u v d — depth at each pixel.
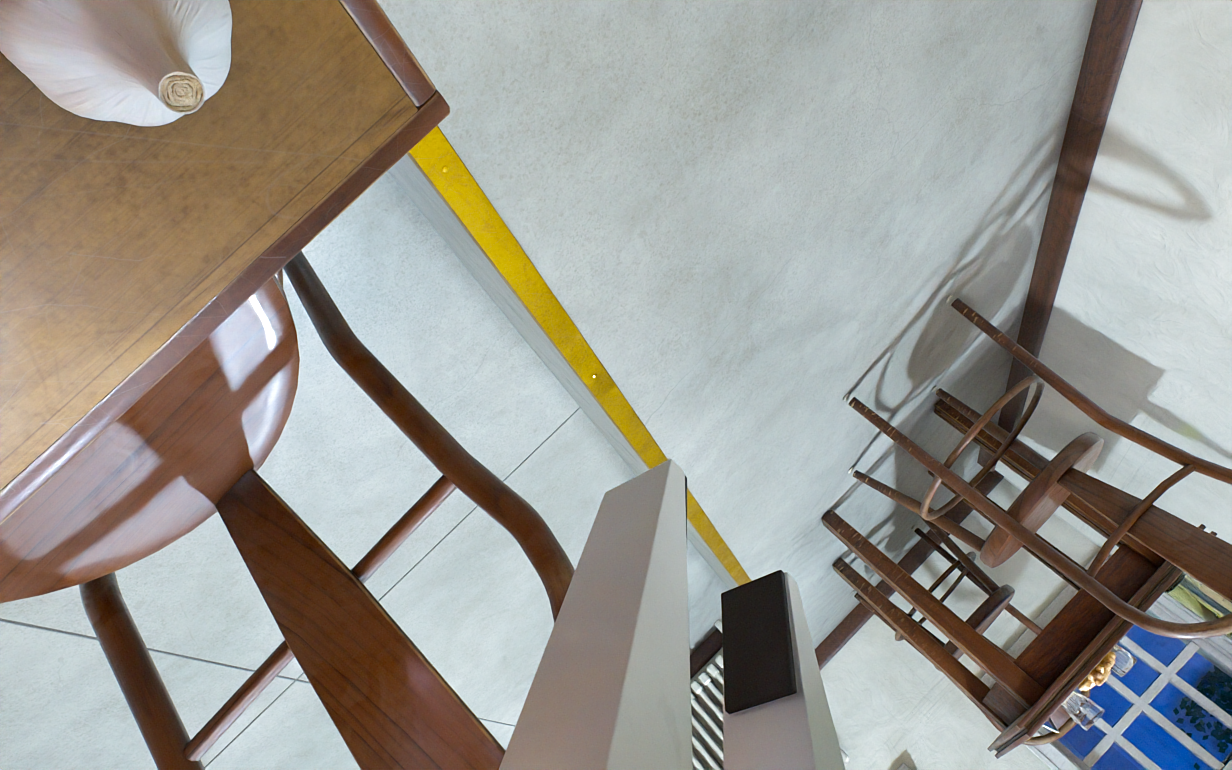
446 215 0.963
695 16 0.891
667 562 0.148
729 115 1.027
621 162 0.951
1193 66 1.481
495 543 1.991
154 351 0.311
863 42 1.119
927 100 1.327
